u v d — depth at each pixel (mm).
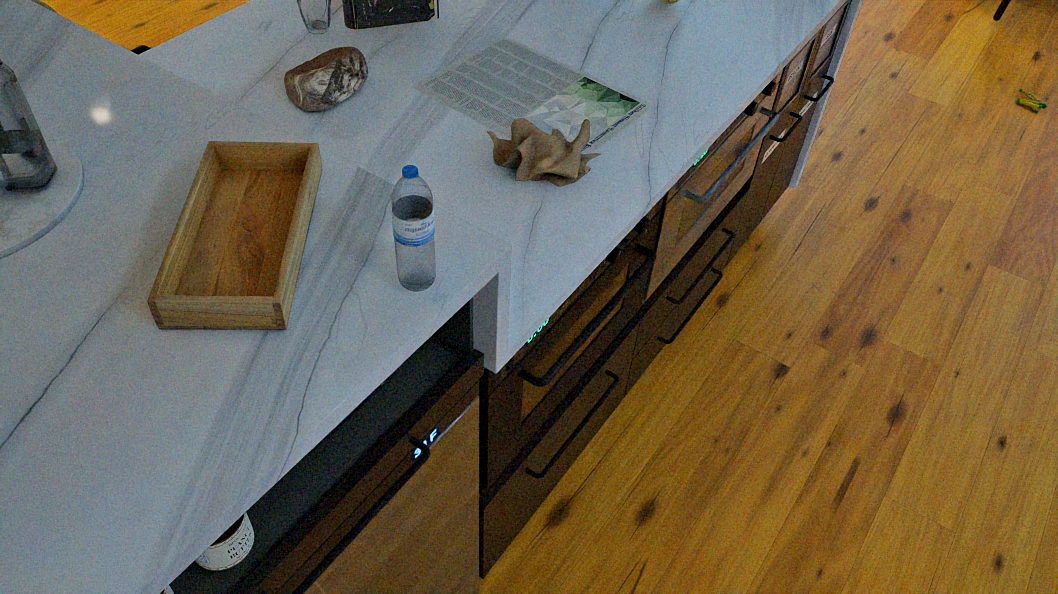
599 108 1743
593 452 2172
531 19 1989
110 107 1299
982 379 2398
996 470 2186
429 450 1169
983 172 3082
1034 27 3873
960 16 3916
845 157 3110
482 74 1814
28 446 877
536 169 1538
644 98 1776
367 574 1270
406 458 1205
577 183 1568
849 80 3484
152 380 943
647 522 2040
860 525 2059
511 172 1583
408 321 1020
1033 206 2956
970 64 3616
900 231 2832
